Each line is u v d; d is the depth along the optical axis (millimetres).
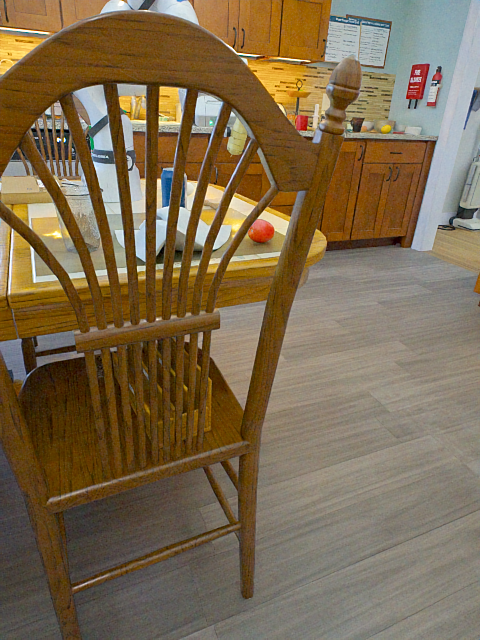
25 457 591
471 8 2886
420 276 3029
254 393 738
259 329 2173
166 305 568
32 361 1494
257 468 835
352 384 1767
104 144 1161
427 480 1315
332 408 1616
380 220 3442
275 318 654
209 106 998
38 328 686
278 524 1149
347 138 3025
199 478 1279
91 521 1130
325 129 508
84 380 942
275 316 653
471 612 967
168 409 676
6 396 527
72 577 995
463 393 1747
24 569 1007
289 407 1609
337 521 1167
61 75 356
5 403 532
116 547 1068
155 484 1251
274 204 3000
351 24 3256
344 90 478
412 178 3383
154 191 462
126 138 1175
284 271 612
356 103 3571
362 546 1102
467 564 1071
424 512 1207
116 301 533
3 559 1026
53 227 945
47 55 345
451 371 1896
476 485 1307
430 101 3238
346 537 1124
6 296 618
